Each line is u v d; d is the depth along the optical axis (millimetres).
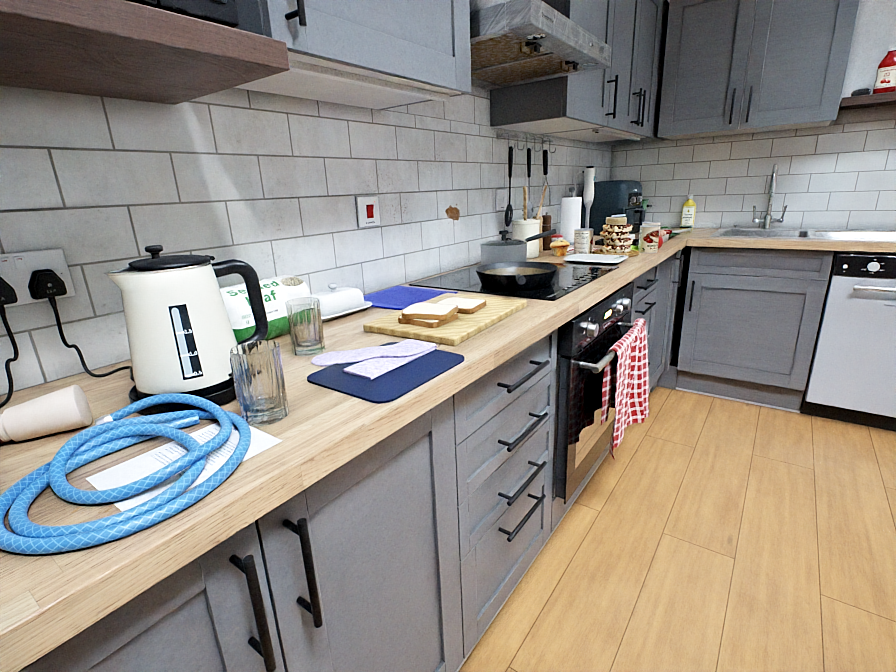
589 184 2448
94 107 831
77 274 847
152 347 665
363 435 635
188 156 970
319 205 1256
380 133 1398
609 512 1775
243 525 501
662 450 2166
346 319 1167
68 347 830
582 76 1777
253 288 787
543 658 1238
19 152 760
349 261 1373
